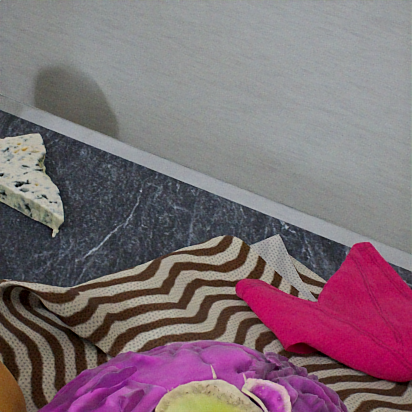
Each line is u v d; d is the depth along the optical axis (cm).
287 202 87.4
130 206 72.0
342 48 78.9
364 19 77.1
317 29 79.0
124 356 43.3
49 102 93.4
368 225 85.1
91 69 89.7
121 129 91.3
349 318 62.8
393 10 75.8
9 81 94.2
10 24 91.2
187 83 86.2
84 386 41.1
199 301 63.3
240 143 86.7
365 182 83.3
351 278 67.9
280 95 83.0
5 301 58.0
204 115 87.0
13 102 81.2
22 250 66.6
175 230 70.5
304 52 80.4
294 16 79.3
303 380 41.4
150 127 89.9
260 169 87.0
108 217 70.7
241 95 84.5
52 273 65.3
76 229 69.1
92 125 92.5
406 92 78.3
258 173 87.3
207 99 86.1
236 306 64.0
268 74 82.6
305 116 82.9
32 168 71.5
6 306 58.0
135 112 89.8
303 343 62.3
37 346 57.7
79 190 72.7
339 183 84.4
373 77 78.9
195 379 39.8
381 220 84.3
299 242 71.4
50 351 57.9
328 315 62.8
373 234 85.3
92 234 68.9
